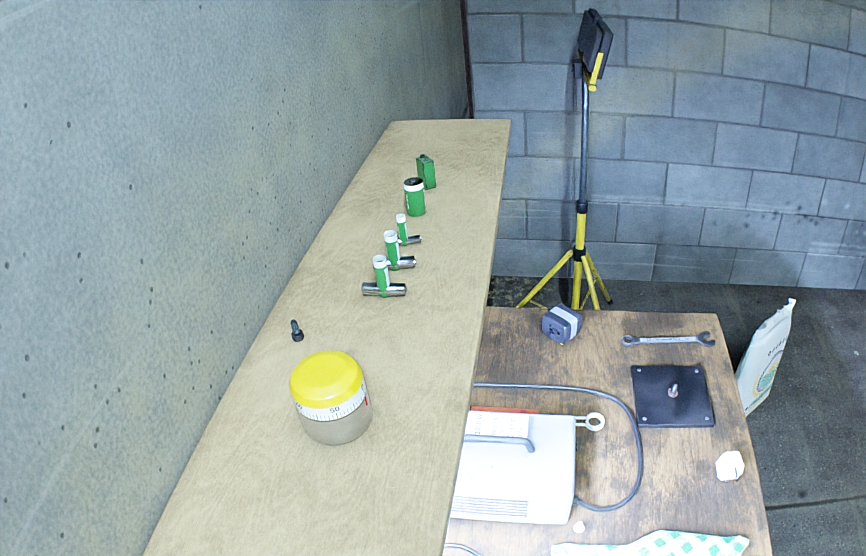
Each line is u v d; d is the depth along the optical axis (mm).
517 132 2414
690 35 1963
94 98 320
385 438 457
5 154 247
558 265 2143
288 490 419
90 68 310
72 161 308
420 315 582
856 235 2292
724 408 974
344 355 456
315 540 380
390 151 941
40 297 287
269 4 555
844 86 1868
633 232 2605
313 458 444
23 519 254
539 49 2158
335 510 402
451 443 446
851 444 1727
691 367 1062
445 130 998
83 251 327
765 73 1965
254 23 529
